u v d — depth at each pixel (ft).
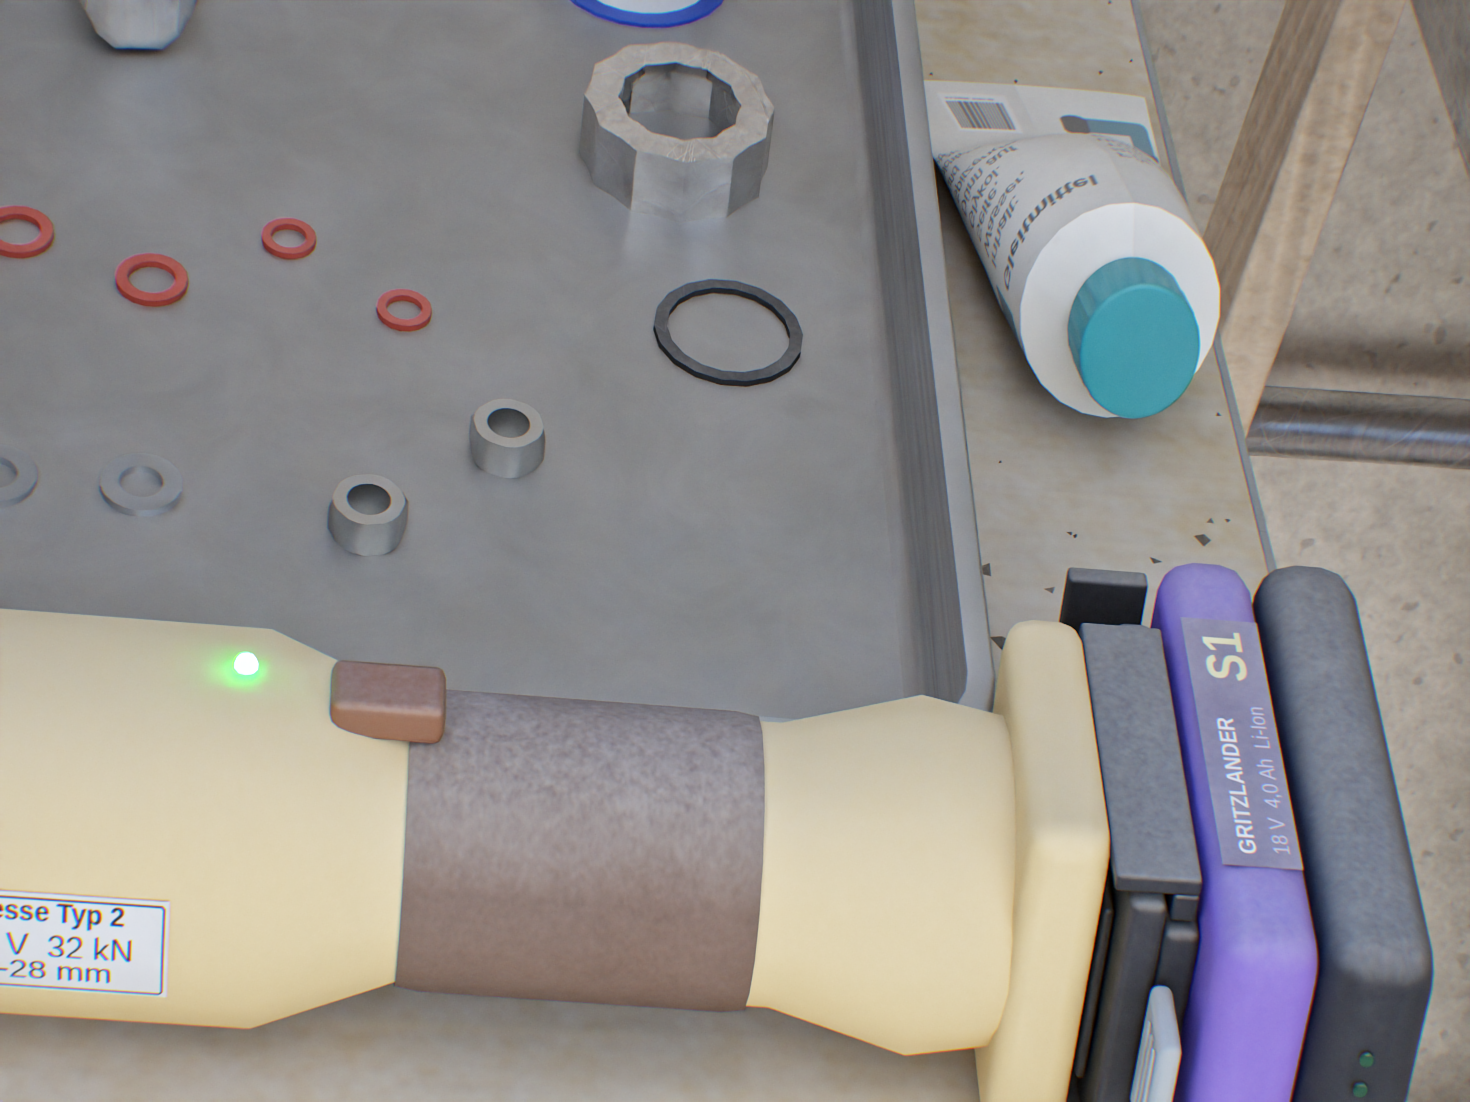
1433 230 5.184
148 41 3.809
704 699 3.290
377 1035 3.007
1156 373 3.507
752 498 3.477
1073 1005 2.931
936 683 3.288
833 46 3.980
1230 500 3.580
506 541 3.397
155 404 3.465
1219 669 3.005
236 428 3.456
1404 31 5.035
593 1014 3.050
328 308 3.588
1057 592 3.462
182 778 2.841
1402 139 5.113
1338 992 2.827
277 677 2.889
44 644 2.882
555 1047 3.021
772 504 3.475
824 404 3.581
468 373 3.548
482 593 3.347
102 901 2.837
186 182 3.692
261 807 2.843
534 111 3.839
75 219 3.632
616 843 2.894
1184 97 5.059
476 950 2.905
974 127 3.879
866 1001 2.932
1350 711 2.986
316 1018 3.012
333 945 2.883
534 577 3.369
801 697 3.306
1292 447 5.116
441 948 2.902
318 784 2.863
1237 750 2.945
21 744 2.833
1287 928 2.823
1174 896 2.861
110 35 3.801
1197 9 4.998
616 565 3.393
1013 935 2.913
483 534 3.400
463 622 3.319
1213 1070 2.860
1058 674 2.974
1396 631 5.500
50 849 2.829
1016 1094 2.968
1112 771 2.922
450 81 3.856
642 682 3.295
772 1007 2.972
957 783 2.920
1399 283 5.220
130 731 2.847
